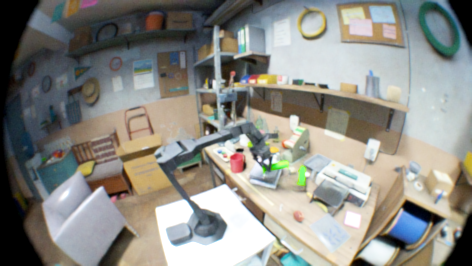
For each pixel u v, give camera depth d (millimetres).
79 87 939
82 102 1038
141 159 1376
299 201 566
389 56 367
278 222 486
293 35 832
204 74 2098
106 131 1393
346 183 506
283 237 465
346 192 469
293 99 1011
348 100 658
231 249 439
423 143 278
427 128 251
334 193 492
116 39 998
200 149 411
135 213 1149
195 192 1635
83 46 678
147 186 1480
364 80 541
